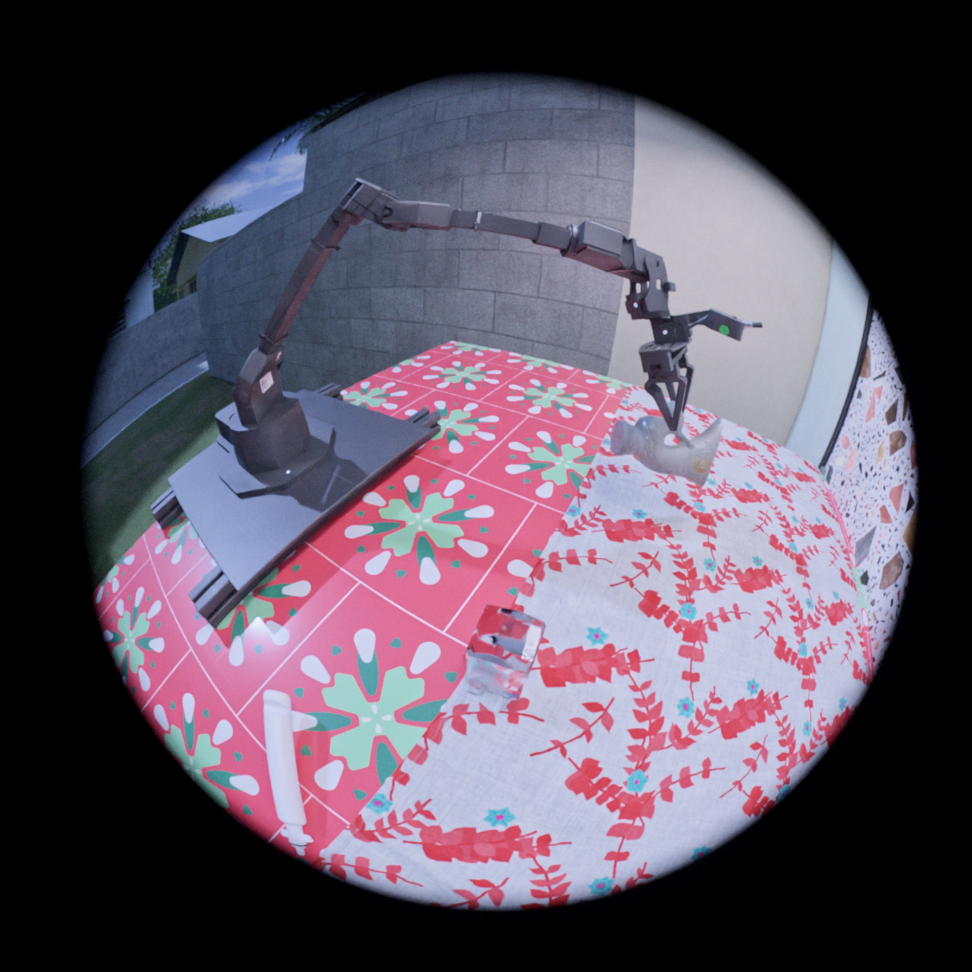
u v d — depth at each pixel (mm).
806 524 485
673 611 360
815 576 383
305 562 385
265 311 2155
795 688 244
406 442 515
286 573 367
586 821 178
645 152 669
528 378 859
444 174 1054
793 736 191
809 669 258
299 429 450
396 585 376
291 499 403
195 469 438
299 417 450
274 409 426
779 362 919
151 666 201
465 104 726
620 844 151
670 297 1033
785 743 189
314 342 2075
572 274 1164
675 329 346
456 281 1400
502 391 785
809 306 703
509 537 444
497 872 135
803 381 888
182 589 308
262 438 398
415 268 1439
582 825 175
